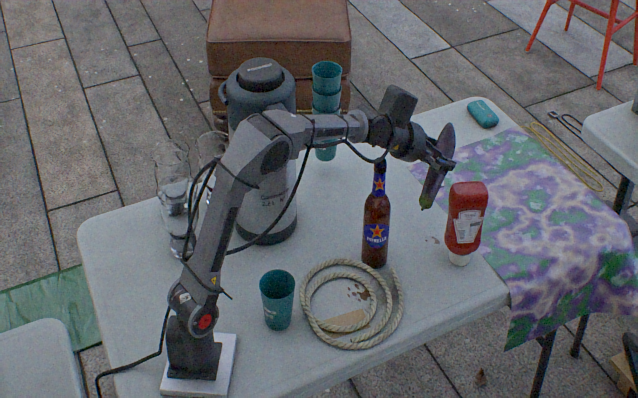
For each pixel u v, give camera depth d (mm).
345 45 2808
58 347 1344
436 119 1935
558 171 1761
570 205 1670
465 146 1843
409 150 1443
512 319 1496
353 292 1459
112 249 1542
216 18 2862
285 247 1555
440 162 1460
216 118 2989
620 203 1984
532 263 1522
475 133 1889
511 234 1595
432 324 1403
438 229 1606
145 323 1391
